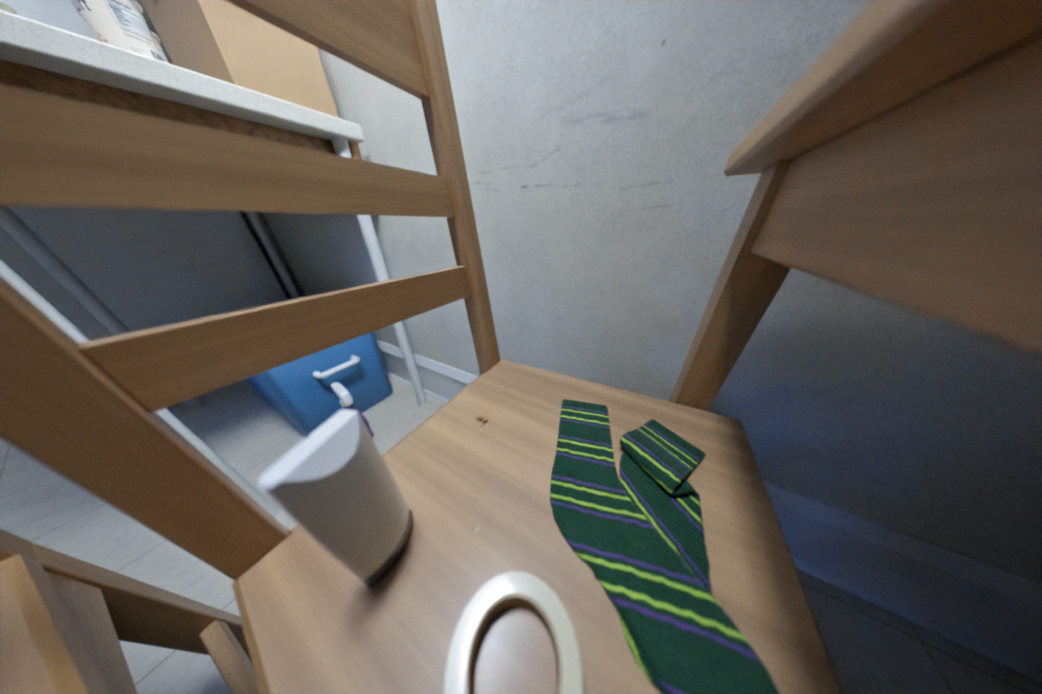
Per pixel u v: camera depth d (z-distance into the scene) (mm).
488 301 388
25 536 571
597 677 129
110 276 807
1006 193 63
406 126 519
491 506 209
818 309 327
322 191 192
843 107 106
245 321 165
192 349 148
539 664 133
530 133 406
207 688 379
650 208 369
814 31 239
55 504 637
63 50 281
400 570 171
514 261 535
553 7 324
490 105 417
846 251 111
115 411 123
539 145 407
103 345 123
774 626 145
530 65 365
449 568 171
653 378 494
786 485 455
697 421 295
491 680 129
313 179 186
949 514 354
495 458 252
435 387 979
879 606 449
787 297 337
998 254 61
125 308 844
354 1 192
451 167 288
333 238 880
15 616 152
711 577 165
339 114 599
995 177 66
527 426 291
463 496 217
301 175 180
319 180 189
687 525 191
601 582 162
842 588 470
